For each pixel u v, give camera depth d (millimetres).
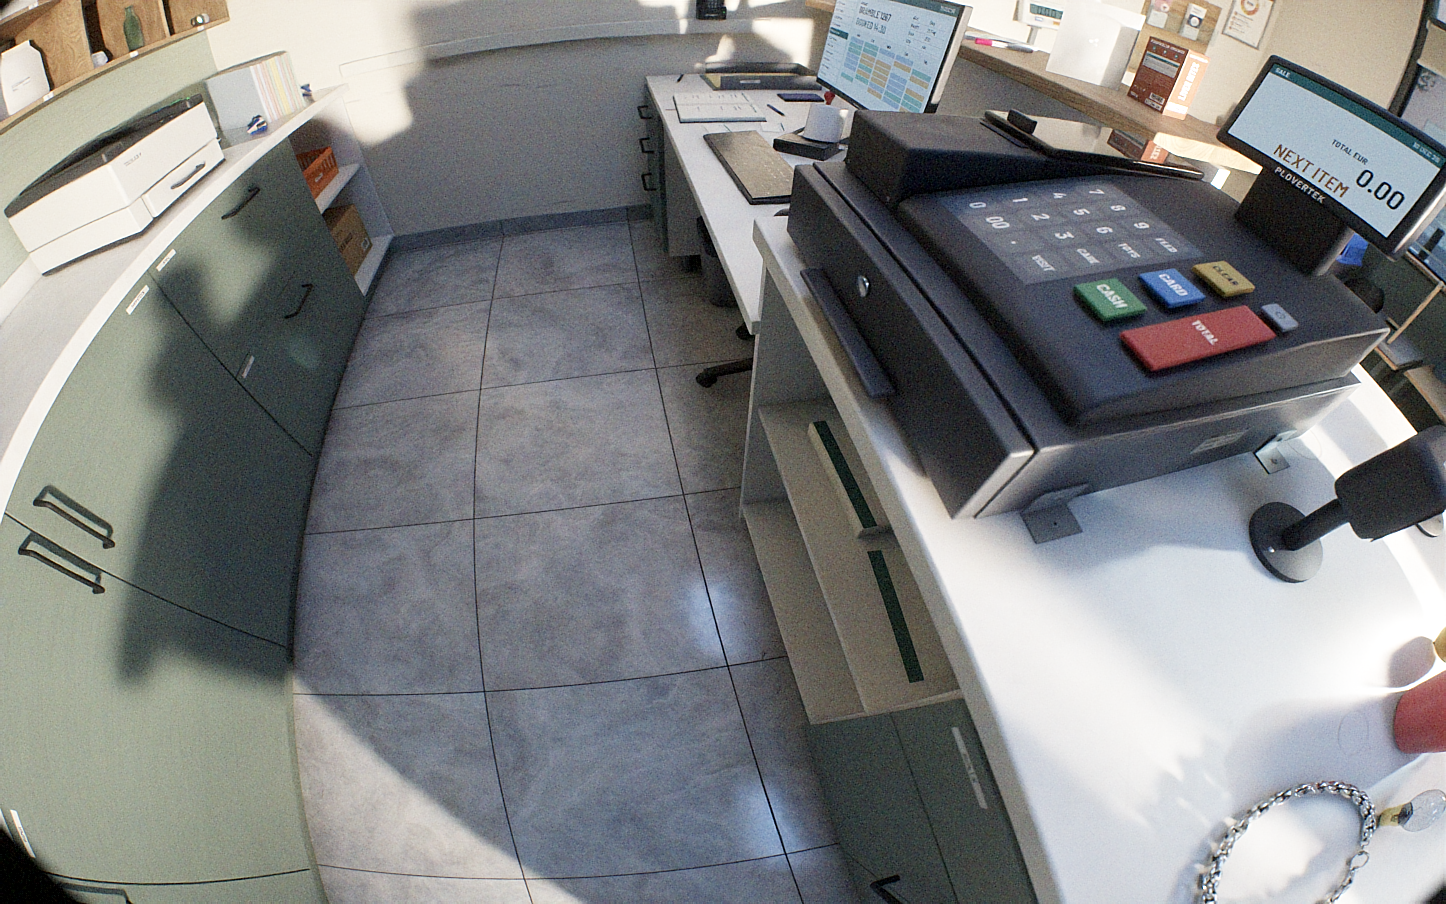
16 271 552
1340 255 1570
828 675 1018
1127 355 300
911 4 757
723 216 965
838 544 784
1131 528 375
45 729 256
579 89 1706
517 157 1897
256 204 1038
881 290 405
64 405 488
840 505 828
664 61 1674
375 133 1626
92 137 691
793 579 1158
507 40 1431
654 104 1535
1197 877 185
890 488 402
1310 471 418
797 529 1240
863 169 481
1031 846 234
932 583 355
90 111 641
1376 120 218
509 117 1737
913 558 380
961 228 394
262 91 1040
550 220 2187
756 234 637
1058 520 376
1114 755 260
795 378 902
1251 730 258
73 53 376
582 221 2229
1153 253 354
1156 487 401
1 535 322
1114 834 221
